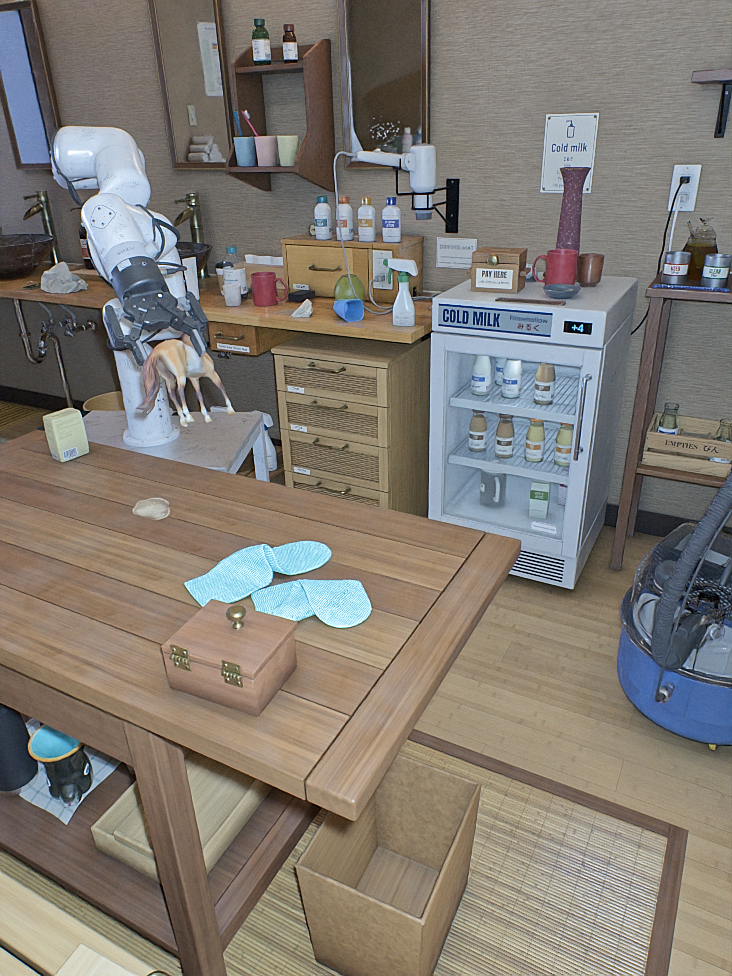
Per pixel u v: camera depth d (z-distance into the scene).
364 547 1.030
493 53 2.064
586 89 1.992
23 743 1.267
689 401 2.204
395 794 1.320
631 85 1.938
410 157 2.015
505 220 2.242
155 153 2.759
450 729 1.675
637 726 1.668
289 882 1.346
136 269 1.046
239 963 1.218
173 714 0.743
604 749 1.609
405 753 1.615
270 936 1.256
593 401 1.822
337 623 0.866
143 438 1.569
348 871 1.278
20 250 2.813
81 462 1.327
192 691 0.764
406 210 2.380
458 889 1.243
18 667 0.846
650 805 1.475
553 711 1.718
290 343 2.272
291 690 0.771
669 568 1.543
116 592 0.946
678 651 1.396
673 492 2.346
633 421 2.033
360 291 2.212
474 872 1.354
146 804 0.889
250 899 1.124
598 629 1.990
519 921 1.268
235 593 0.929
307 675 0.792
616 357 1.993
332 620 0.870
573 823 1.442
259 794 1.256
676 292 1.832
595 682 1.803
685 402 2.211
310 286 2.438
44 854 1.190
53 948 0.826
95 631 0.872
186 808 0.907
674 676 1.478
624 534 2.189
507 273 1.914
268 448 2.577
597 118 2.007
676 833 1.415
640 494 2.402
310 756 0.689
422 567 0.979
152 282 1.052
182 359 1.028
